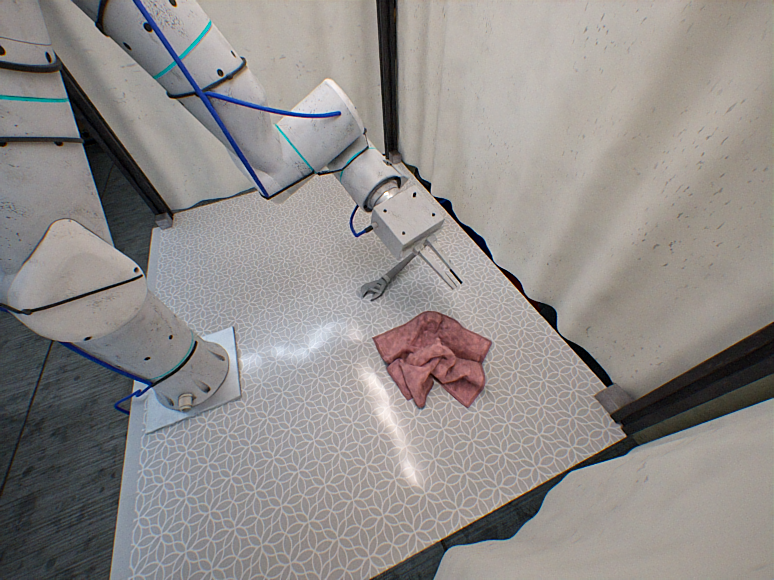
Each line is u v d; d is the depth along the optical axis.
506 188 0.736
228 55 0.391
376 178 0.544
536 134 0.588
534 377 0.644
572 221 0.576
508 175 0.717
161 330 0.524
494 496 0.521
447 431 0.590
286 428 0.613
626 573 0.163
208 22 0.372
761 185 0.342
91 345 0.457
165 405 0.641
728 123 0.342
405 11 0.858
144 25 0.330
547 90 0.543
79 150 0.325
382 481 0.545
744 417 0.337
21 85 0.266
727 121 0.342
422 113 0.984
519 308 0.754
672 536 0.190
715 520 0.171
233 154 0.479
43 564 1.214
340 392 0.652
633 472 0.311
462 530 1.193
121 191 2.953
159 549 0.507
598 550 0.226
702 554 0.153
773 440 0.188
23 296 0.311
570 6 0.467
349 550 0.489
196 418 0.638
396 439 0.587
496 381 0.644
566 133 0.535
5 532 1.290
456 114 0.832
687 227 0.416
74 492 1.366
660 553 0.175
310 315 0.783
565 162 0.561
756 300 0.373
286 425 0.617
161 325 0.524
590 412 0.594
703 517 0.180
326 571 0.476
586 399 0.609
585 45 0.454
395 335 0.725
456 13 0.680
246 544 0.503
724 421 0.364
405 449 0.575
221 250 0.963
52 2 0.690
